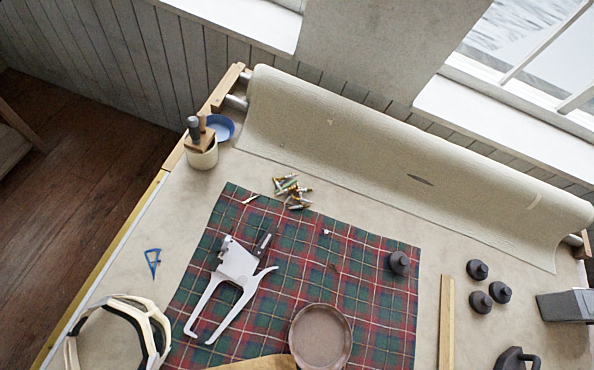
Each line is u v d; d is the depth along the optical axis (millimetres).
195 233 790
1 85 1761
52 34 1446
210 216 820
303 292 787
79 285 1392
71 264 1424
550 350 888
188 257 757
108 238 1521
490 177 966
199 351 666
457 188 1014
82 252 1460
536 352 874
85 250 1468
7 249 1382
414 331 811
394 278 871
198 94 1523
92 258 1459
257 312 735
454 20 871
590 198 1326
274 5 1240
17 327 1255
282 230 854
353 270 851
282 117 965
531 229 1060
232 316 706
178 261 746
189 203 824
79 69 1635
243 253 778
